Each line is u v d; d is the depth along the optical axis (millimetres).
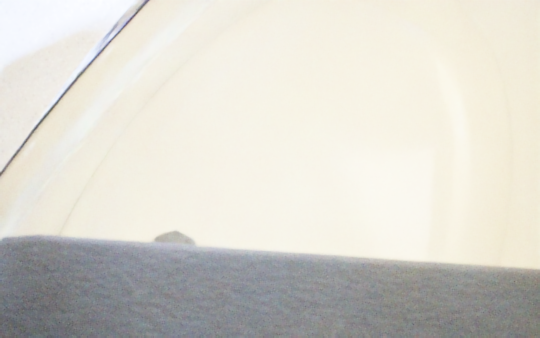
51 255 62
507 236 189
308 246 198
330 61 190
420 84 191
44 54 461
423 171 195
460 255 198
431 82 191
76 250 62
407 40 189
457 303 60
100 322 56
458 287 62
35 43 462
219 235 197
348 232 197
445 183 195
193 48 180
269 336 56
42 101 460
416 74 191
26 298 58
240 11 178
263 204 196
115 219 197
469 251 197
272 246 198
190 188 195
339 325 58
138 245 64
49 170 128
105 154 185
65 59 459
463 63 189
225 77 191
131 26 124
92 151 181
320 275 62
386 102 192
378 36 190
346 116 193
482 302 61
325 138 193
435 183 195
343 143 194
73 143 128
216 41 186
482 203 194
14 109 461
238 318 58
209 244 198
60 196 182
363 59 190
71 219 192
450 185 195
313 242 198
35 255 62
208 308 58
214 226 197
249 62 190
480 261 195
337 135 193
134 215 196
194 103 192
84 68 126
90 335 55
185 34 176
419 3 186
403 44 190
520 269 65
